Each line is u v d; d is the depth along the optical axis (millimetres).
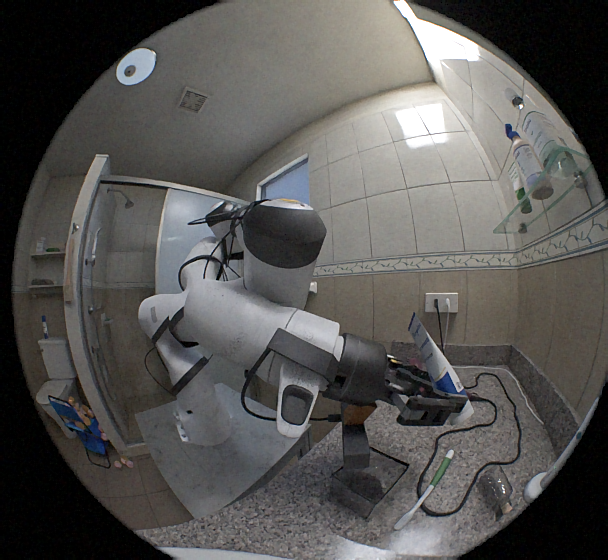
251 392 1312
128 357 979
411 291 643
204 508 84
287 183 1194
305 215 169
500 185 340
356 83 538
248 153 1233
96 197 357
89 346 390
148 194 1122
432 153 511
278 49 263
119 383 750
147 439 188
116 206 817
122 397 695
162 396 1152
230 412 425
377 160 682
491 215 403
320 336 149
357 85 555
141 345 1129
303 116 869
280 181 1236
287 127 977
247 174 1457
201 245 424
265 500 120
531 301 258
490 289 436
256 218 161
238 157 1260
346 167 791
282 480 168
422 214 592
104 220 614
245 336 145
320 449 249
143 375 1080
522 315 313
